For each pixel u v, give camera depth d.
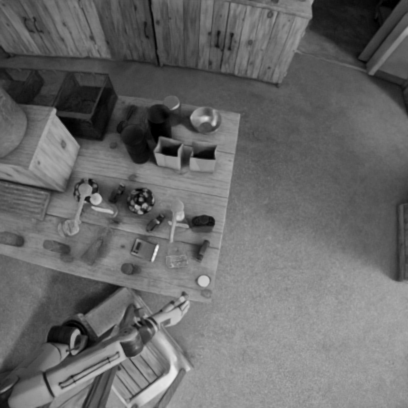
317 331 1.878
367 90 2.576
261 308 1.919
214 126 1.293
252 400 1.719
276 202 2.157
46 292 1.871
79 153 1.237
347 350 1.838
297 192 2.190
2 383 0.567
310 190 2.201
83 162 1.225
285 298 1.945
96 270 1.089
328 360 1.814
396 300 1.959
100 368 0.649
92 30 2.080
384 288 1.986
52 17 1.954
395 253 2.075
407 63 2.354
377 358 1.820
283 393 1.738
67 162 1.153
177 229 1.143
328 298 1.953
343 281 1.995
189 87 2.442
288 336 1.864
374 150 2.356
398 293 1.976
